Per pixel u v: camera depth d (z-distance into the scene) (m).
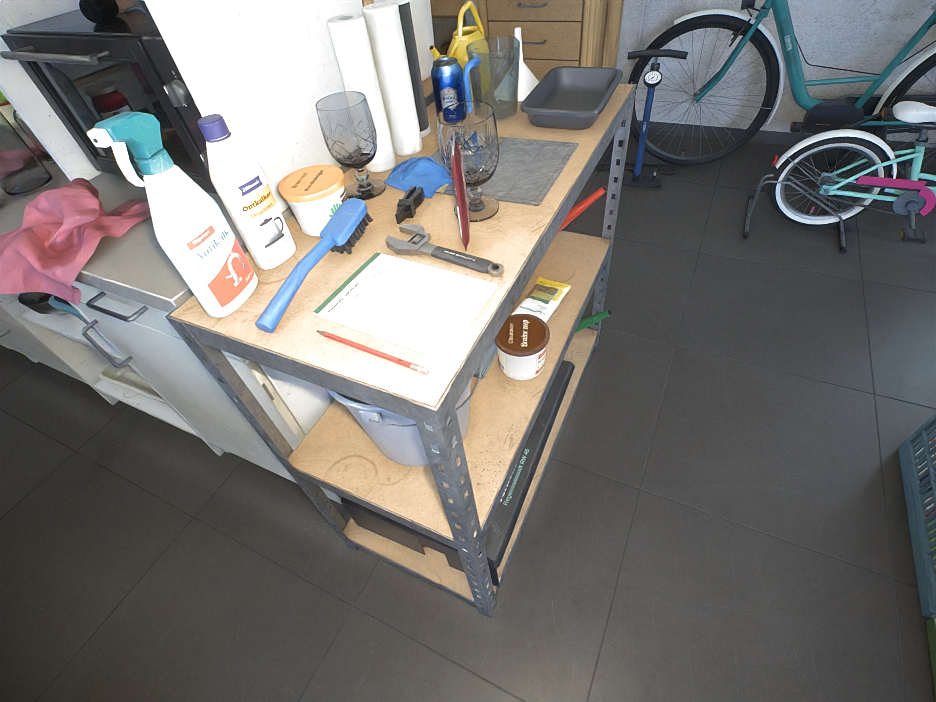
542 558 1.257
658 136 2.856
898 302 1.755
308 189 0.731
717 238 2.122
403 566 1.206
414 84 0.936
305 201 0.723
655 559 1.228
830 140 1.850
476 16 1.093
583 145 0.912
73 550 1.401
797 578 1.167
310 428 1.080
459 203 0.639
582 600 1.179
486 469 0.934
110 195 0.963
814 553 1.202
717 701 1.021
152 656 1.187
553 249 1.406
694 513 1.299
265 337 0.623
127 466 1.587
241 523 1.408
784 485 1.328
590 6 2.100
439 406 0.519
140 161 0.526
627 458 1.431
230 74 0.693
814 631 1.089
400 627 1.178
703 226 2.193
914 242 1.848
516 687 1.072
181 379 1.124
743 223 2.179
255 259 0.717
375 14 0.778
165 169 0.540
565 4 2.127
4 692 1.164
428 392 0.533
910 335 1.645
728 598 1.152
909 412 1.445
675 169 2.564
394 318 0.617
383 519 1.138
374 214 0.811
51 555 1.397
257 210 0.668
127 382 1.689
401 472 0.948
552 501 1.362
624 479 1.386
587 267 1.333
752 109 2.585
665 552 1.238
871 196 1.890
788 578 1.169
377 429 0.827
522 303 1.207
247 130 0.741
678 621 1.129
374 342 0.597
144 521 1.443
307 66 0.813
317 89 0.846
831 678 1.029
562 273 1.325
